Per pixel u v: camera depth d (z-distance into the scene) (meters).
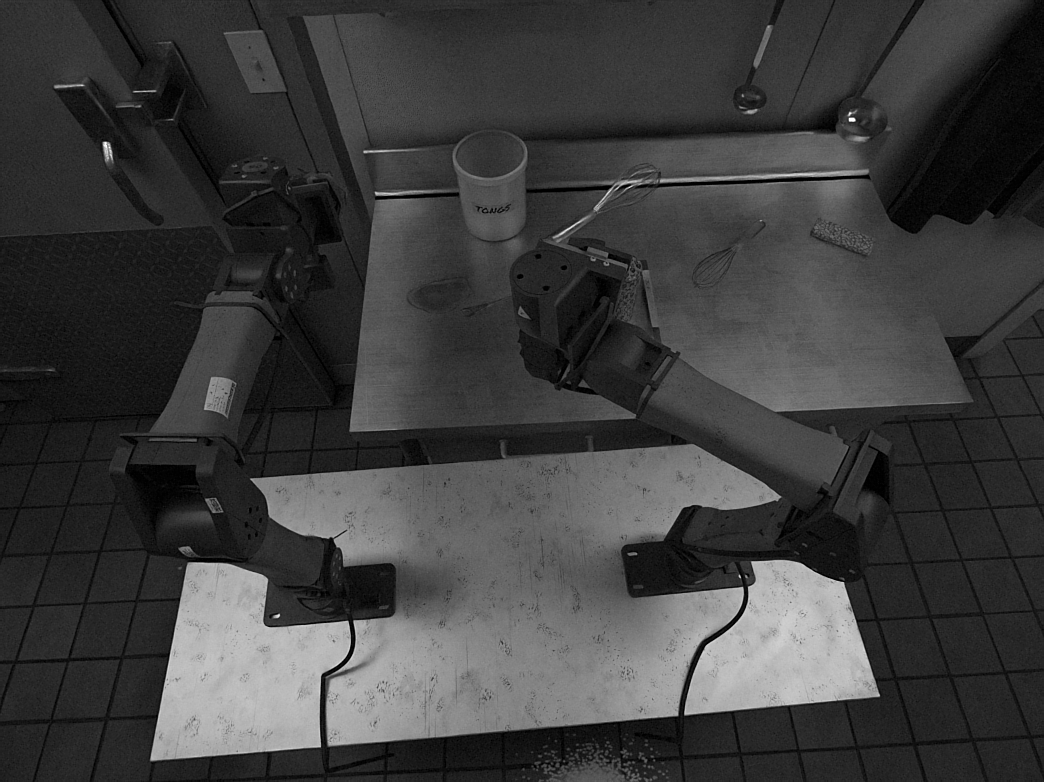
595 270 0.622
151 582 1.760
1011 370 2.061
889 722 1.555
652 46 1.072
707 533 0.710
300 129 1.192
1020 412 1.983
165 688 0.816
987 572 1.734
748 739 1.542
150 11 0.979
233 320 0.567
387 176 1.256
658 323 1.113
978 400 2.007
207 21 0.998
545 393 1.045
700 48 1.079
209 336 0.557
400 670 0.822
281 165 0.630
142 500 0.513
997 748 1.521
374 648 0.836
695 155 1.244
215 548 0.515
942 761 1.510
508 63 1.088
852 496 0.471
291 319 1.681
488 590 0.872
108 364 1.732
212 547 0.515
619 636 0.839
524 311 0.544
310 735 0.786
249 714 0.799
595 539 0.906
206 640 0.845
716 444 0.524
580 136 1.233
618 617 0.851
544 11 1.010
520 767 1.523
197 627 0.853
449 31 1.032
